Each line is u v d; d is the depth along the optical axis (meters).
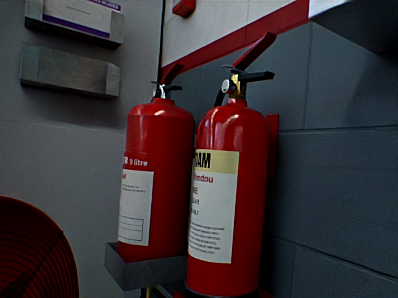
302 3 0.632
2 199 0.531
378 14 0.367
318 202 0.569
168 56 1.175
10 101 0.942
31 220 0.660
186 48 1.054
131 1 1.146
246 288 0.566
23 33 0.953
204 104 0.931
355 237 0.505
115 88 1.040
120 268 0.759
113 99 1.124
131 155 0.788
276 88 0.680
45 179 1.005
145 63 1.189
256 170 0.567
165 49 1.203
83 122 1.067
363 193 0.499
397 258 0.450
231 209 0.547
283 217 0.639
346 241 0.518
